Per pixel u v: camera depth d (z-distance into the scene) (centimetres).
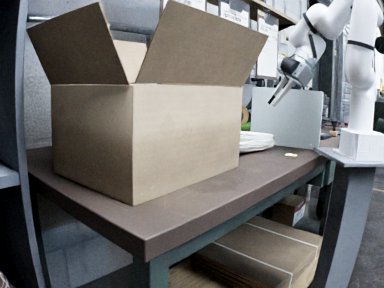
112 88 50.9
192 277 139.2
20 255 71.1
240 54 64.6
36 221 87.1
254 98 110.5
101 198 54.3
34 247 63.8
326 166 115.1
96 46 46.7
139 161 51.2
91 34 45.7
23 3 53.4
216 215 52.6
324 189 225.7
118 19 110.5
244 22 122.7
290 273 126.2
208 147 66.9
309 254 143.1
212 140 67.7
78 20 45.4
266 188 66.4
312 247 148.5
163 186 56.9
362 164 76.2
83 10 43.3
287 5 218.3
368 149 78.7
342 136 86.1
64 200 55.6
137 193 51.8
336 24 82.9
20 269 74.8
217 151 70.0
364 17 67.4
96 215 48.1
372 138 78.1
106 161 54.5
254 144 93.2
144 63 46.3
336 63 337.6
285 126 107.0
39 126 94.3
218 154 70.5
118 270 129.4
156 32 43.9
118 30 104.0
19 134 58.5
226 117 71.0
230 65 64.5
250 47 65.7
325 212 182.5
